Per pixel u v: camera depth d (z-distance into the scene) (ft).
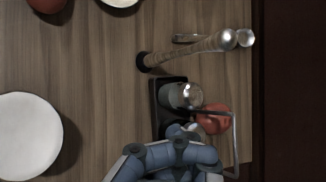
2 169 0.694
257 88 3.155
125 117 1.295
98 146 1.217
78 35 1.162
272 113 2.845
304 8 2.495
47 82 1.090
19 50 1.026
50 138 0.773
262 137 3.101
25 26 1.037
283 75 2.724
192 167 0.492
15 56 1.018
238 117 1.782
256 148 3.179
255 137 3.190
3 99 0.697
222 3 1.683
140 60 1.296
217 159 0.474
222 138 1.694
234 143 1.156
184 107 1.201
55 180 1.110
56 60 1.110
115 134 1.265
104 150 1.234
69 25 1.139
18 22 1.021
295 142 2.611
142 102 1.350
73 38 1.149
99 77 1.217
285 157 2.711
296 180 2.596
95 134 1.209
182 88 1.181
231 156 1.743
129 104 1.307
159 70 1.409
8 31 1.000
